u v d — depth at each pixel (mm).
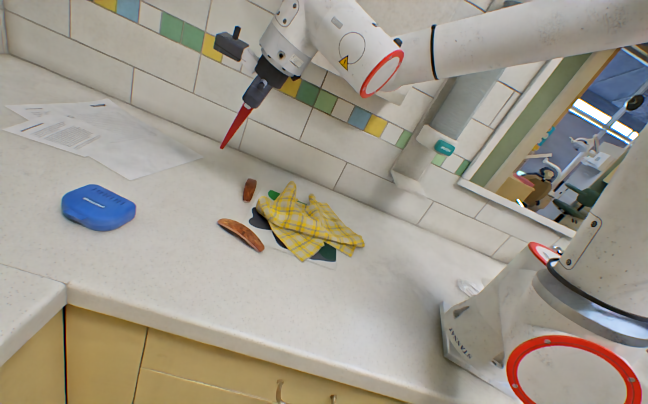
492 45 395
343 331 460
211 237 504
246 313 412
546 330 322
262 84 437
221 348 429
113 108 718
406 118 768
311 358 402
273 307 440
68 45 706
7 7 670
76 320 409
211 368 455
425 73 451
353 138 799
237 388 482
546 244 957
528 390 338
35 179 444
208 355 439
